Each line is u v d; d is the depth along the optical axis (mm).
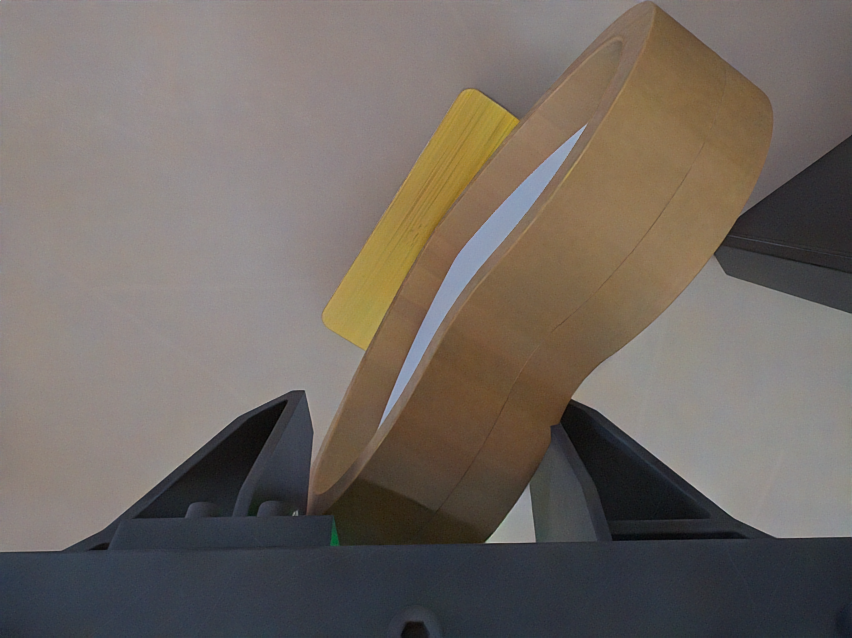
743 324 249
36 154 222
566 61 218
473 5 212
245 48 214
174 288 238
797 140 229
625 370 254
